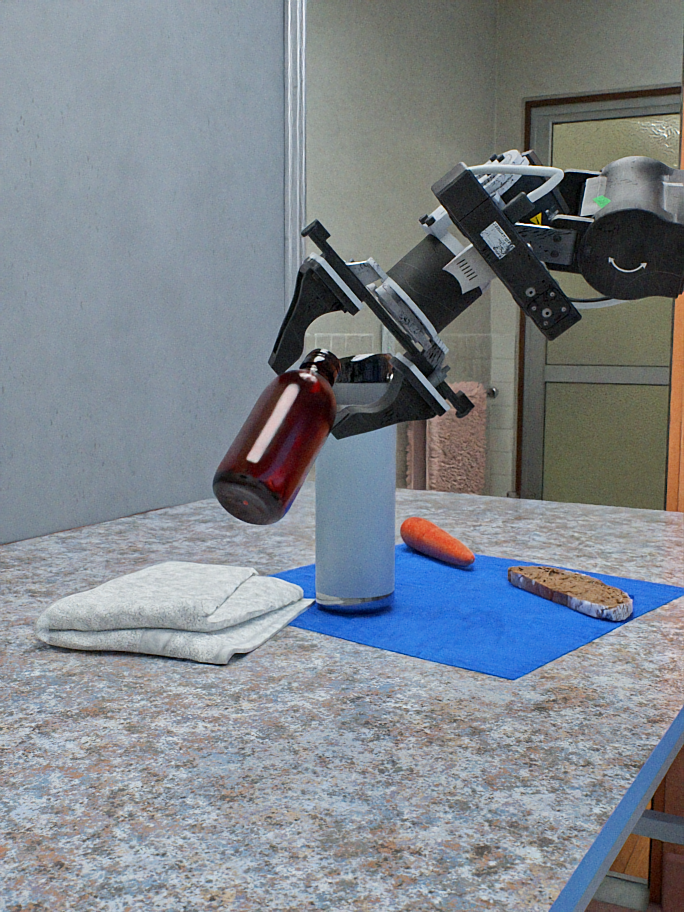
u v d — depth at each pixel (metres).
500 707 0.782
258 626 0.967
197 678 0.845
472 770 0.669
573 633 0.974
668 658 0.903
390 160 2.823
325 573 1.029
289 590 1.065
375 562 1.020
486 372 3.627
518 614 1.039
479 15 3.382
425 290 0.702
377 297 0.708
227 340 1.787
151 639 0.893
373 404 0.754
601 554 1.328
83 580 1.176
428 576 1.200
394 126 2.833
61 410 1.452
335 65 2.505
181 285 1.663
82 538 1.415
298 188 1.890
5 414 1.363
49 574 1.204
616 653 0.916
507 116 3.561
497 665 0.879
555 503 1.727
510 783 0.650
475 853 0.562
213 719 0.755
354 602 1.019
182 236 1.658
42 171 1.395
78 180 1.450
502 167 0.661
